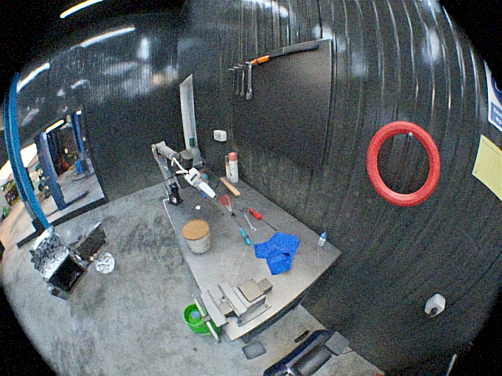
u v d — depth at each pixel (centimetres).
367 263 55.5
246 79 83.2
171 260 158.5
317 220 77.4
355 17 21.0
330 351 46.9
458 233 17.3
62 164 516.3
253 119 92.5
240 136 111.8
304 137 66.7
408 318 32.1
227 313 39.1
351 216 59.2
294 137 71.6
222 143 144.5
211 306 36.4
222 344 85.8
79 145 344.9
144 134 256.8
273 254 64.3
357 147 48.4
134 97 207.2
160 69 208.5
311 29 37.7
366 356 52.9
